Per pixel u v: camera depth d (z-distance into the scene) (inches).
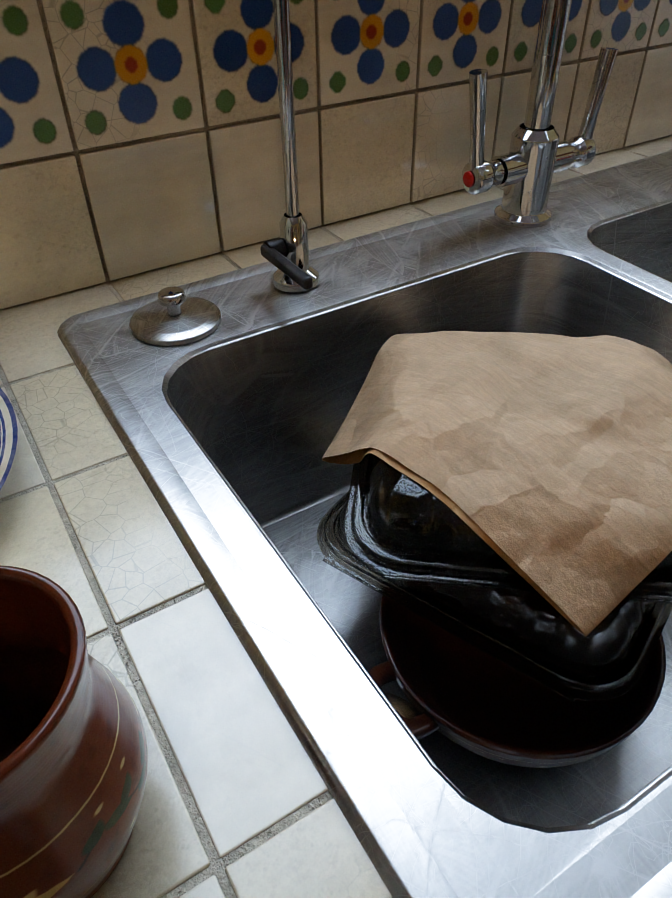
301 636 12.16
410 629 19.71
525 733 17.84
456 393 16.39
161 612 12.73
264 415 21.86
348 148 24.81
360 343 22.49
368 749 10.59
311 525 24.00
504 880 9.20
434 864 9.36
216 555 13.54
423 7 23.42
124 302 21.47
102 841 8.10
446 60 24.98
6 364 19.19
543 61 22.56
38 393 18.11
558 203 27.24
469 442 15.17
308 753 10.63
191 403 19.87
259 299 21.61
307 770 10.47
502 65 26.37
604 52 23.94
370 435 16.55
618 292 22.82
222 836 9.78
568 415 16.04
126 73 19.70
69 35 18.52
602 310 23.58
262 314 20.89
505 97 27.25
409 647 19.31
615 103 30.63
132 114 20.37
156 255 23.16
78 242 21.57
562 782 17.19
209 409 20.56
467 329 24.83
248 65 21.40
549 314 25.34
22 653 9.63
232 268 23.54
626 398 16.15
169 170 21.85
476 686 18.88
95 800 7.97
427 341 18.89
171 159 21.70
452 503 14.32
